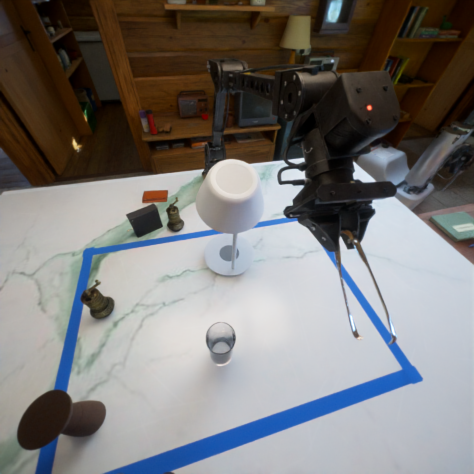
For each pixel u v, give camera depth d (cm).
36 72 213.6
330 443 47.3
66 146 247.5
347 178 27.0
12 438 46.5
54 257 77.2
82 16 326.9
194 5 141.0
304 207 28.7
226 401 51.7
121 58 164.1
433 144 166.7
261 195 54.5
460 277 76.4
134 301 67.3
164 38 163.6
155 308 66.1
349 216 28.7
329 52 195.1
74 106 264.6
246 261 76.4
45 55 226.5
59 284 70.4
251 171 52.4
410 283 74.3
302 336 61.9
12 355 56.8
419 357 59.1
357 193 25.0
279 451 46.3
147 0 147.3
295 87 28.8
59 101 248.2
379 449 46.9
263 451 46.2
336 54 202.8
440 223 108.8
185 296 68.9
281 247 83.1
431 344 61.4
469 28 191.3
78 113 270.9
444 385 55.0
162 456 45.3
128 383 53.5
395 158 202.4
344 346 60.4
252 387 53.6
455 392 54.1
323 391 53.5
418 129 335.7
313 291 71.3
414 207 205.7
